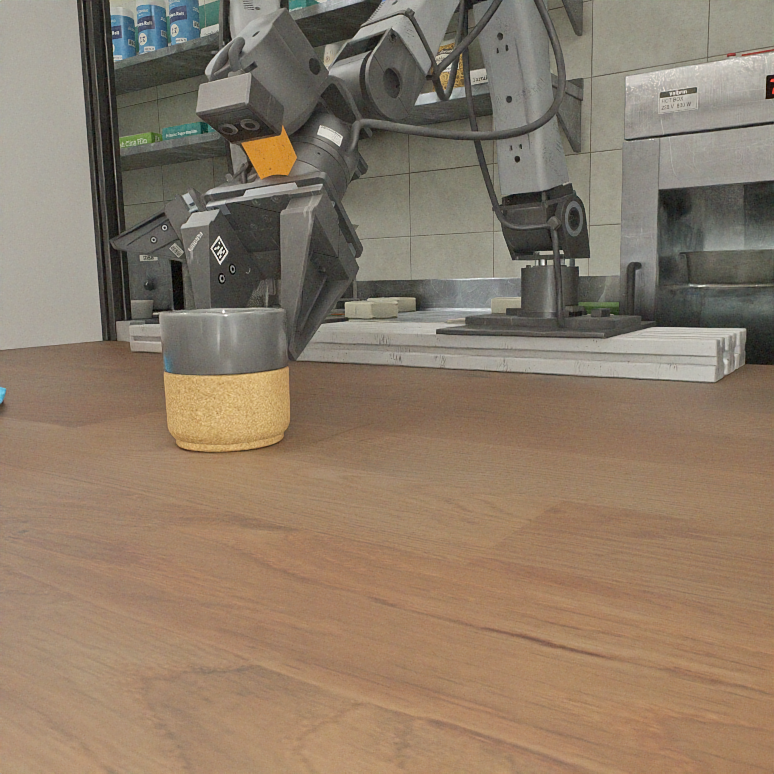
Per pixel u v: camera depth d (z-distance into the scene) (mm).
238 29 884
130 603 248
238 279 556
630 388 686
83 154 1359
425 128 599
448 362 857
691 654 207
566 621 228
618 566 270
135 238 832
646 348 733
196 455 458
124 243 837
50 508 356
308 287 527
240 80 490
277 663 207
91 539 311
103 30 1337
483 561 278
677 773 158
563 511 334
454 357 852
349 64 619
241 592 255
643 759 163
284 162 539
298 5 2392
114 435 524
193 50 2602
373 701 187
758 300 1872
